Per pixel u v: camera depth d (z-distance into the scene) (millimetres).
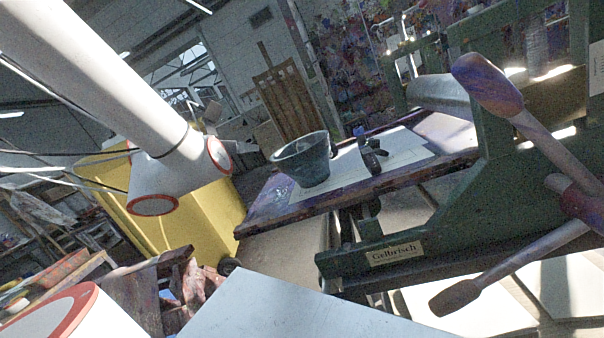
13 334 124
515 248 369
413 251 413
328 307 283
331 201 447
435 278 406
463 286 337
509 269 309
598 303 603
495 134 319
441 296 353
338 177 555
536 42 276
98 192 1410
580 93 287
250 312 330
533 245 300
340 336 245
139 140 295
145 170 383
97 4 4286
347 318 260
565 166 248
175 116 322
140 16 4281
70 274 1196
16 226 3853
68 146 4969
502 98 222
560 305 632
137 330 144
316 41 2201
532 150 323
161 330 656
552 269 717
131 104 265
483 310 687
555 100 293
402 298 855
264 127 4340
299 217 469
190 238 1607
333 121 2105
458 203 368
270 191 680
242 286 389
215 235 1621
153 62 4594
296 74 2391
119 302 715
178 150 328
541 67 284
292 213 469
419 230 405
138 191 361
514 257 310
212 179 389
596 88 284
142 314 683
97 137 5446
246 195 3492
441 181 1703
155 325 663
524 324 619
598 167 322
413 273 408
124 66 261
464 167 388
